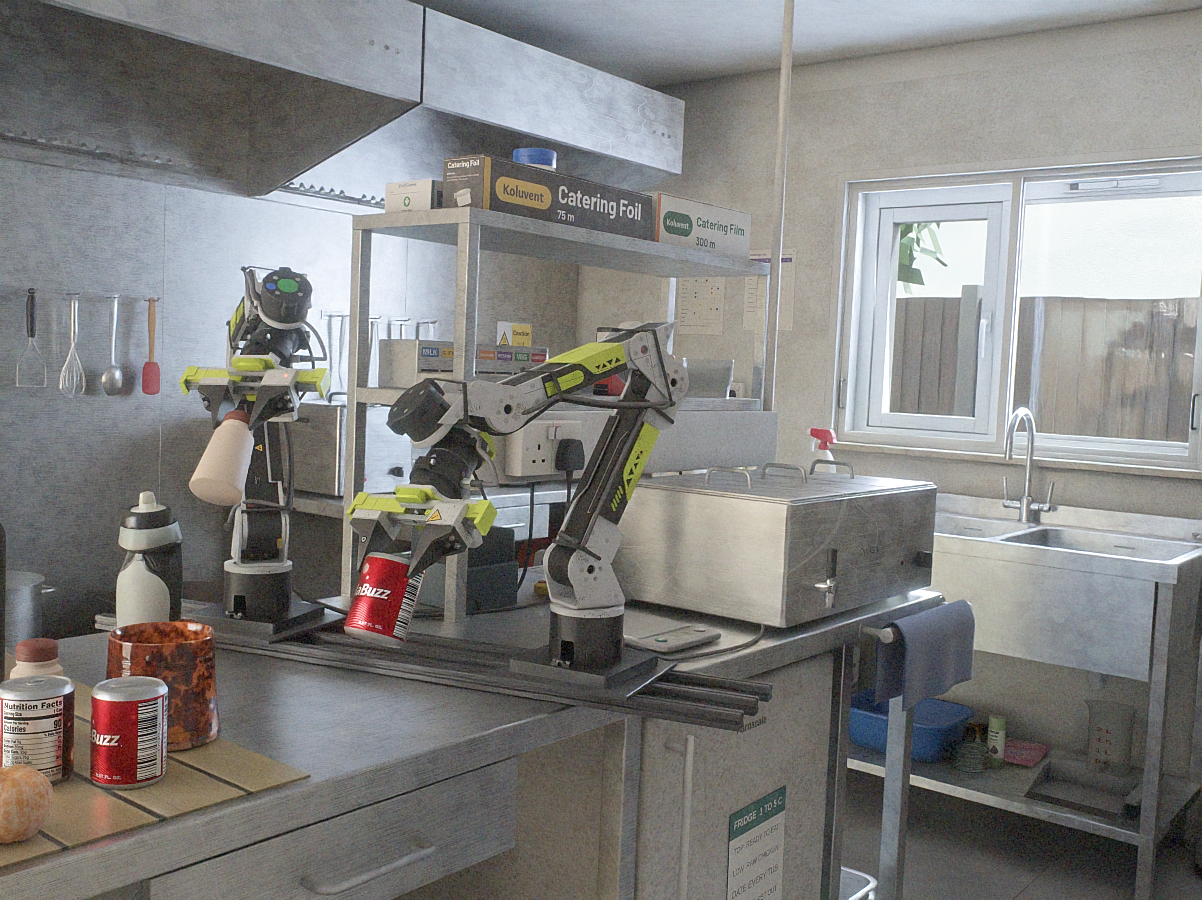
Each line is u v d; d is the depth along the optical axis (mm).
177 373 3493
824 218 4180
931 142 3926
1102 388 5888
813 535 1903
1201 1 3346
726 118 4427
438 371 2006
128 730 1074
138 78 3287
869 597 2083
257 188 3550
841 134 4131
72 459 3262
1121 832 3011
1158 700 2949
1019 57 3739
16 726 1062
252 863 1081
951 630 2150
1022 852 3344
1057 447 3739
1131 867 3272
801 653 1869
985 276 4006
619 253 2183
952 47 3875
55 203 3172
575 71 3575
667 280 2670
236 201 3605
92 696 1082
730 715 1347
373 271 4044
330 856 1153
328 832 1149
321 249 3867
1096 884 3148
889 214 4219
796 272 4256
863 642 4123
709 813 1755
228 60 3502
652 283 4659
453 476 1319
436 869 1269
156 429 3453
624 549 2045
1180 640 3181
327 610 1900
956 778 3349
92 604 3339
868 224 4114
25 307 3130
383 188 3999
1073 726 3680
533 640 1754
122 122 3260
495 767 1331
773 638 1838
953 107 3876
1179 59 3447
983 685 3857
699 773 1725
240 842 1063
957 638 2181
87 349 3272
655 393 1494
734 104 4403
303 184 3736
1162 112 3479
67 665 1504
